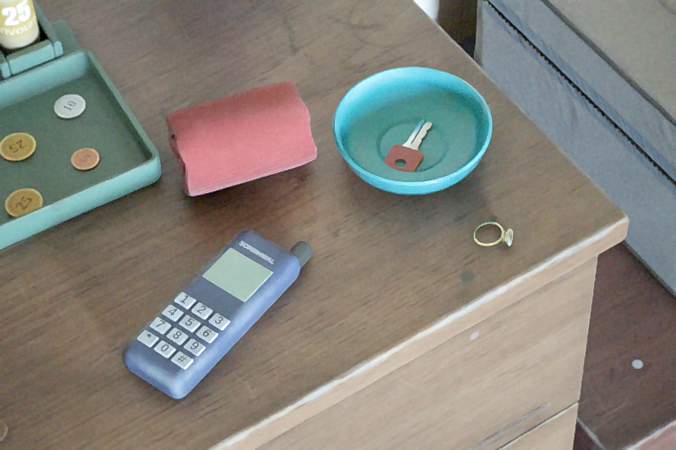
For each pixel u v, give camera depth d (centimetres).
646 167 139.1
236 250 107.2
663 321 144.2
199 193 110.3
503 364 116.7
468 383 115.7
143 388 103.6
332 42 121.2
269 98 110.6
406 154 113.3
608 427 137.9
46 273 109.3
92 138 115.8
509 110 116.5
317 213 111.5
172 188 113.3
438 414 116.2
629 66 135.2
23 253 110.4
